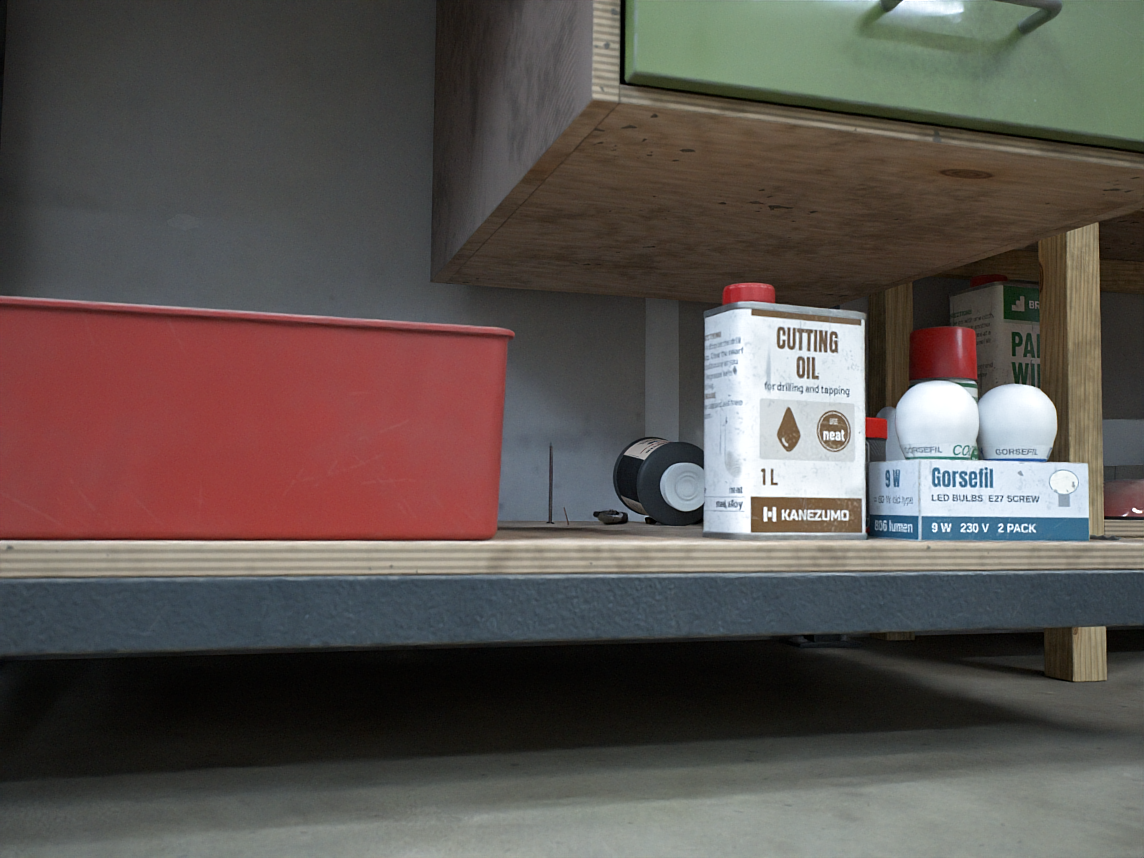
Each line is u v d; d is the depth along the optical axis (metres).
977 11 0.741
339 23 1.336
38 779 0.697
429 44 1.368
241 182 1.291
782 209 0.919
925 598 0.716
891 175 0.820
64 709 0.923
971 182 0.835
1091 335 1.166
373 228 1.334
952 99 0.730
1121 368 1.659
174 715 0.904
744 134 0.733
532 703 0.978
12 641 0.556
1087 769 0.760
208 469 0.609
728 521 0.753
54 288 1.224
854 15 0.711
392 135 1.347
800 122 0.714
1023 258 1.583
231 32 1.297
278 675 1.113
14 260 1.213
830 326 0.778
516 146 0.861
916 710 0.969
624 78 0.708
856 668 1.212
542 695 1.019
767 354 0.756
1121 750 0.820
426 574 0.621
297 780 0.702
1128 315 1.669
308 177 1.314
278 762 0.749
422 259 1.350
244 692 1.014
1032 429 0.796
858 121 0.728
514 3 0.884
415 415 0.646
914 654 1.331
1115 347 1.658
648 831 0.604
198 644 0.582
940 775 0.737
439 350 0.652
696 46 0.676
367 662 1.209
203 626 0.583
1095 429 1.161
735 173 0.820
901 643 1.435
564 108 0.732
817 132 0.727
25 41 1.230
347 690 1.032
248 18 1.304
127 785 0.685
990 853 0.573
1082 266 1.168
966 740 0.848
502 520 1.314
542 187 0.863
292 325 0.625
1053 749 0.821
